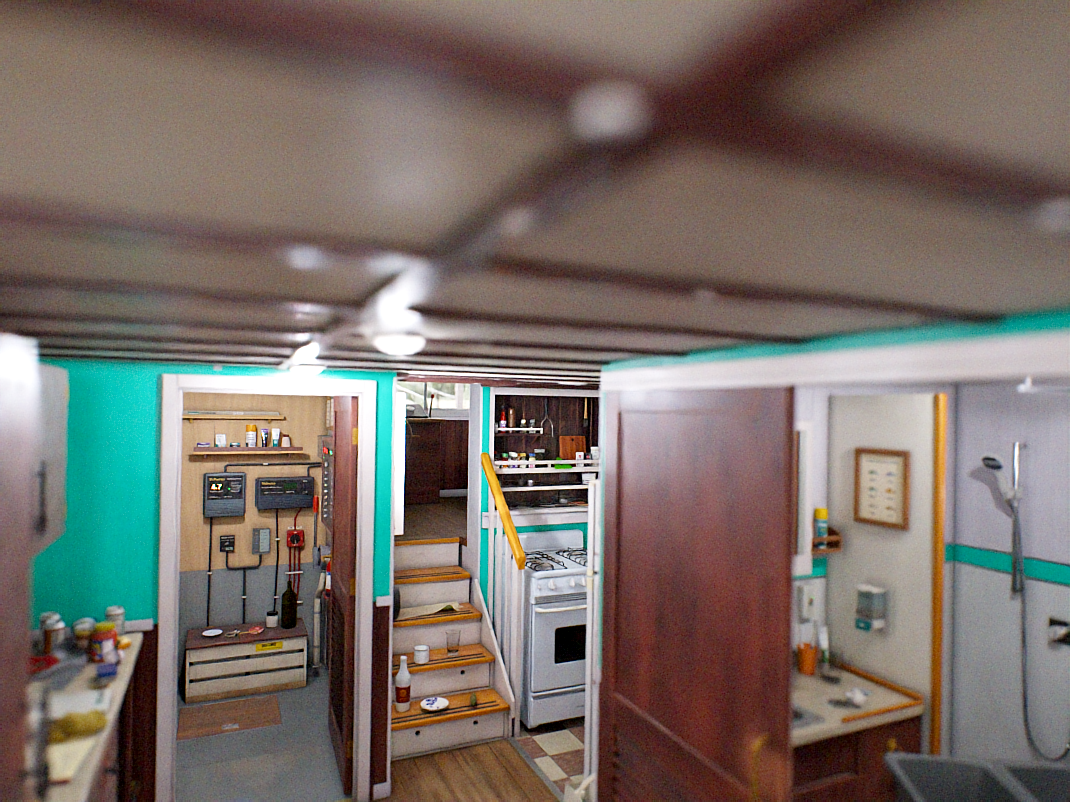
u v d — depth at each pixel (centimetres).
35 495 179.0
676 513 189.3
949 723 303.5
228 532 461.9
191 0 26.4
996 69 33.0
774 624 154.1
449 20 29.6
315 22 27.8
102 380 272.9
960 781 188.3
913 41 30.6
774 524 154.6
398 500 351.4
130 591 277.2
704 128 37.5
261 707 412.9
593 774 282.3
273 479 464.2
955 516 304.1
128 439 276.7
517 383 404.7
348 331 141.9
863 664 255.7
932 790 189.5
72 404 268.8
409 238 67.7
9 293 106.5
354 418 321.0
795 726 212.4
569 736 382.9
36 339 184.6
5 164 48.4
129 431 276.8
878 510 250.2
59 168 49.1
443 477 674.0
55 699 208.3
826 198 53.1
